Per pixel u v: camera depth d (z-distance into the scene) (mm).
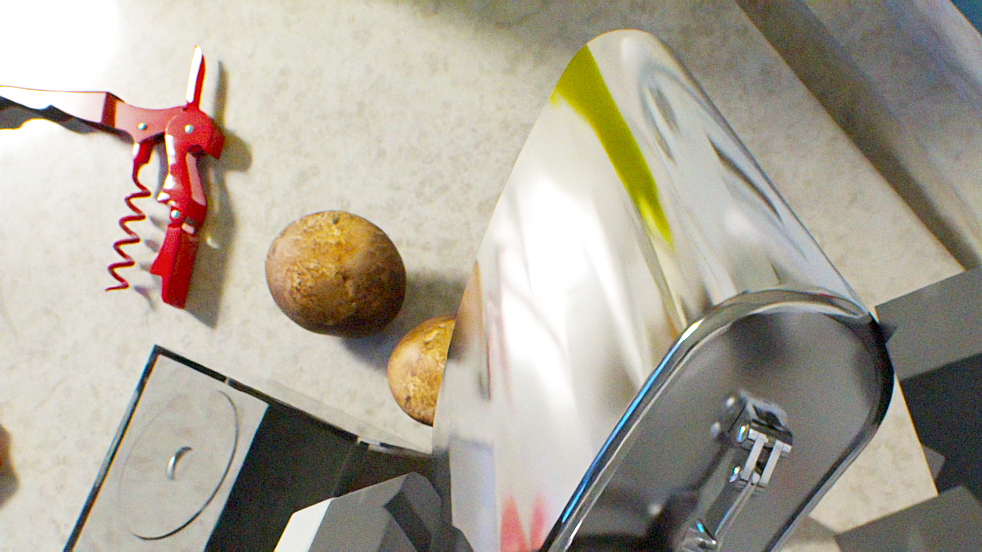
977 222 388
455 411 184
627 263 121
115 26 457
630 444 105
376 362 426
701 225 113
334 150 434
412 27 429
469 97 423
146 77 453
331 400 429
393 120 429
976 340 92
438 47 427
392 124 429
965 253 400
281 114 440
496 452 143
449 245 422
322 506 121
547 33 417
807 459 109
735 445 103
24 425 457
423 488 121
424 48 428
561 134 170
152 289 448
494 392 155
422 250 424
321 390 430
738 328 100
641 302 112
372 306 404
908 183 407
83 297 454
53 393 455
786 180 395
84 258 455
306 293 399
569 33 416
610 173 140
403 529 117
